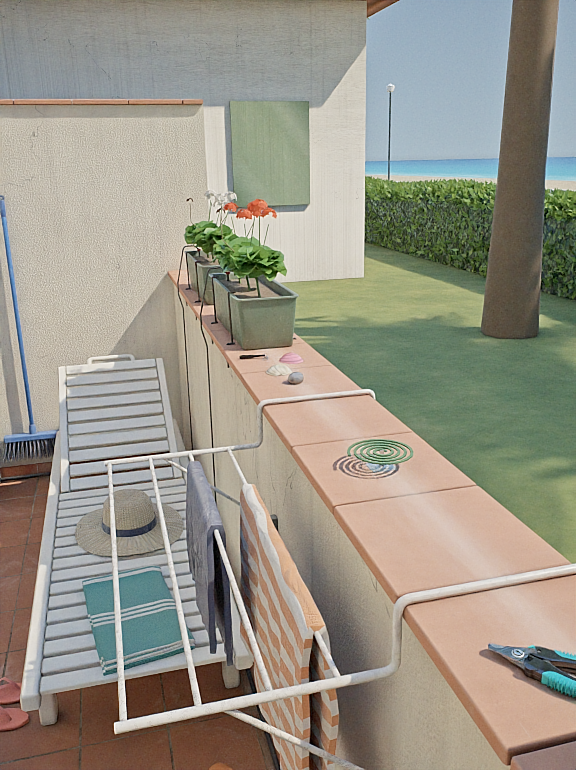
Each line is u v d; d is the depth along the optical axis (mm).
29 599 2624
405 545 976
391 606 957
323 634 944
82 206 3361
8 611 2556
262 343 2004
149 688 2165
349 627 1157
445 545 973
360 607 1090
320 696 999
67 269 3424
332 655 1277
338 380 1715
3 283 3367
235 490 2212
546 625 803
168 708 2084
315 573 1340
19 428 3579
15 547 2985
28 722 2043
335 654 1256
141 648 1849
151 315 3590
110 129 3299
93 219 3390
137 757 1914
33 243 3351
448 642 778
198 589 1372
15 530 3125
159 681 2193
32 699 1729
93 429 3033
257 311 1966
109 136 3306
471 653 760
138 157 3364
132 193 3403
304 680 972
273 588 1109
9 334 3439
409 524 1031
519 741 644
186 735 1984
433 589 854
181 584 2169
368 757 1124
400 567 923
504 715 675
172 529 2471
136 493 2499
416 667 891
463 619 816
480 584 863
